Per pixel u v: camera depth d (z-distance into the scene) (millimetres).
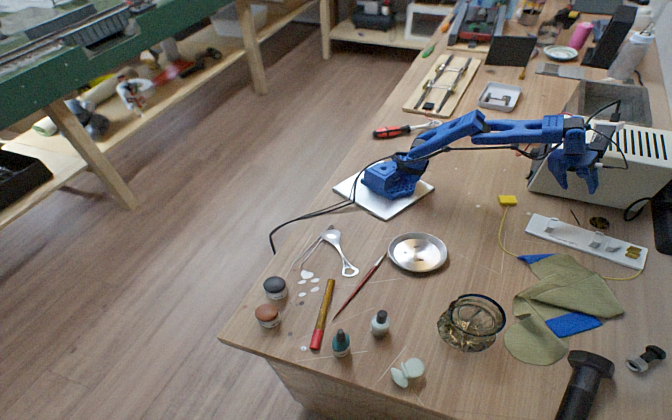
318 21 3305
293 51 3021
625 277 692
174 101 1936
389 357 602
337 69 2802
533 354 597
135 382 1307
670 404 546
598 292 659
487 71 1223
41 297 1544
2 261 1672
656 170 700
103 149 1675
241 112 2438
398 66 2815
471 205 823
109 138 1730
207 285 1568
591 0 1492
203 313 1482
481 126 667
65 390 1293
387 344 617
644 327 626
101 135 1720
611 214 797
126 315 1482
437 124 994
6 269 1642
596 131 657
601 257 720
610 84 929
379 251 745
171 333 1428
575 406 517
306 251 749
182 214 1843
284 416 1225
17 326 1458
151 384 1301
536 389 564
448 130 696
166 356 1368
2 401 1273
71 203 1911
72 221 1826
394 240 745
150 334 1426
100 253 1691
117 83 1977
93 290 1562
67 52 1279
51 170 1585
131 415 1235
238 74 2782
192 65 2198
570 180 782
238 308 667
